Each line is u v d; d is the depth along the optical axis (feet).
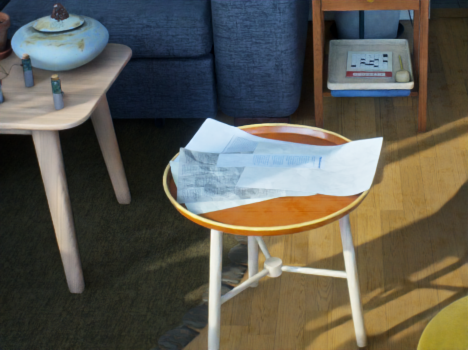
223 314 8.171
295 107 10.942
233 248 9.006
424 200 9.678
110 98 10.947
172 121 11.336
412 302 8.245
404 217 9.414
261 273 7.526
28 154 10.721
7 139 11.049
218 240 7.023
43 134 8.033
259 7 10.398
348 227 7.309
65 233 8.293
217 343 7.301
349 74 10.898
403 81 10.612
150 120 11.374
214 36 10.668
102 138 9.372
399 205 9.608
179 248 9.030
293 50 10.657
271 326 8.015
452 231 9.178
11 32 10.631
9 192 10.010
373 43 11.681
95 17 10.626
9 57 9.002
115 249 9.044
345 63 11.210
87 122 11.373
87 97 8.192
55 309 8.273
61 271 8.758
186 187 7.231
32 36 8.497
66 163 10.518
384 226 9.285
